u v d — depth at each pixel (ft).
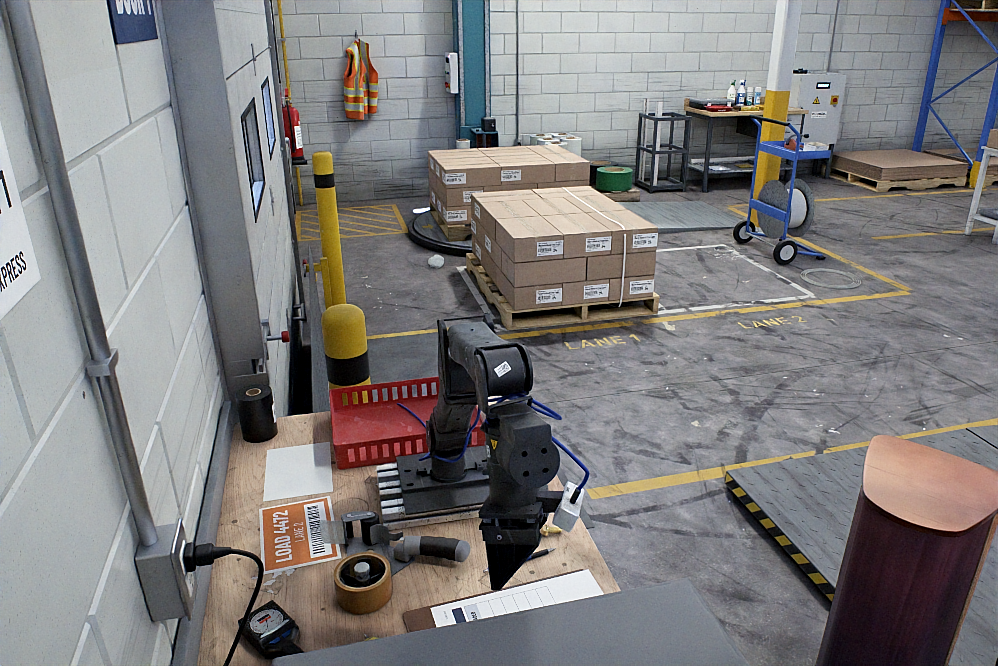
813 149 17.605
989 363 13.034
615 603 2.479
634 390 12.198
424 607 3.802
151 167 3.996
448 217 19.261
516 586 3.942
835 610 5.153
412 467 4.686
